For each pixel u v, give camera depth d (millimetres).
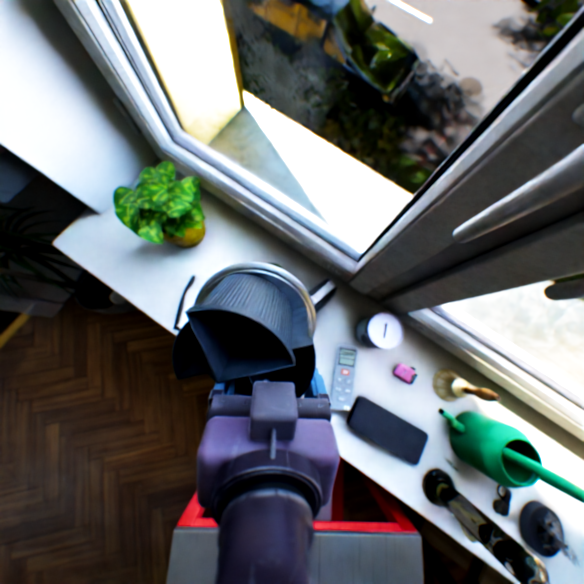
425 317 574
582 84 145
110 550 1210
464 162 235
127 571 1196
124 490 1266
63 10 385
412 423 633
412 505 594
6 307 1183
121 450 1303
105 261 680
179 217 566
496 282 324
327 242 596
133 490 1269
